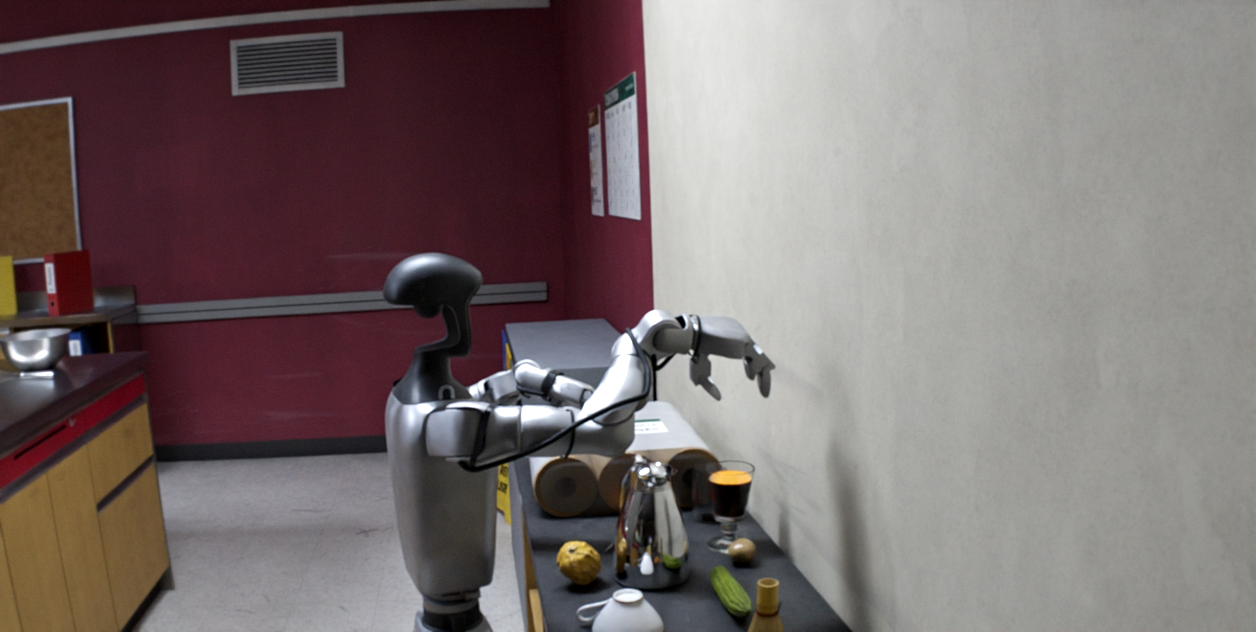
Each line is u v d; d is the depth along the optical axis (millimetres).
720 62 1816
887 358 1146
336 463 4980
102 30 4705
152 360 4998
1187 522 596
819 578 1414
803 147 1398
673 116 2266
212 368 5031
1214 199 556
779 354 1579
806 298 1432
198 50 4768
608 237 3446
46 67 4707
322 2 4782
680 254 2293
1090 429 724
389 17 4822
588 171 3885
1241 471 539
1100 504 709
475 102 4925
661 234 2504
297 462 5019
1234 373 546
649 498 1444
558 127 4967
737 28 1682
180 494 4490
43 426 2376
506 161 4984
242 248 4947
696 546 1610
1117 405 685
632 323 3037
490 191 5002
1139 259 648
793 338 1503
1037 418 808
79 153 4796
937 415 1015
